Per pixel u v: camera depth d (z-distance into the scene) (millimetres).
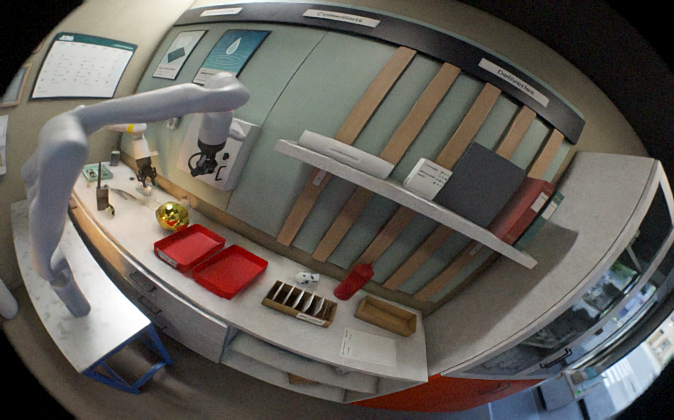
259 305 626
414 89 595
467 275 809
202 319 523
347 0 470
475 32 456
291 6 472
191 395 567
